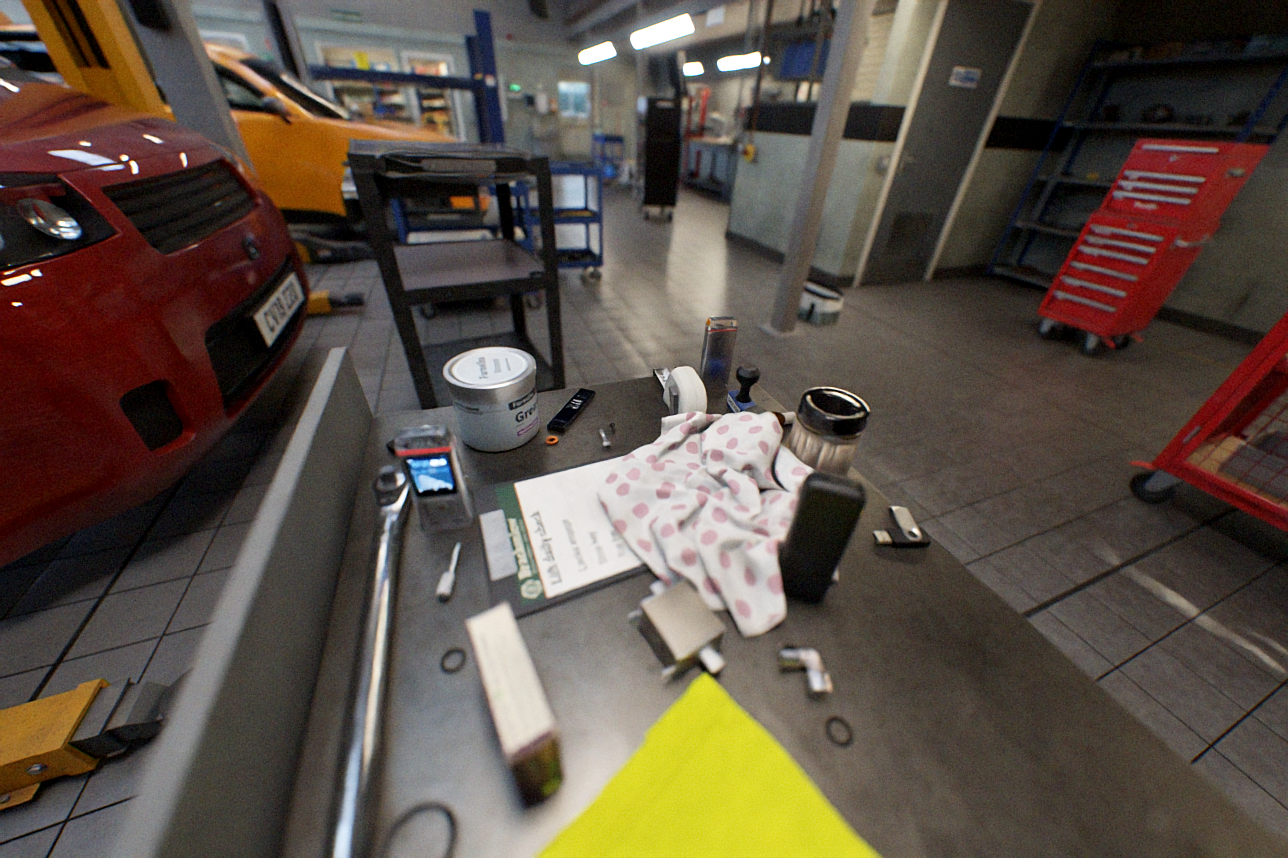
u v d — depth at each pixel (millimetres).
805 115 3940
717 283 3914
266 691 248
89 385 975
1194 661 1232
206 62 2870
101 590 1233
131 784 894
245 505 1516
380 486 438
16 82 1344
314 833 243
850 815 262
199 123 2925
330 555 364
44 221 993
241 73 3471
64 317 933
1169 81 3469
